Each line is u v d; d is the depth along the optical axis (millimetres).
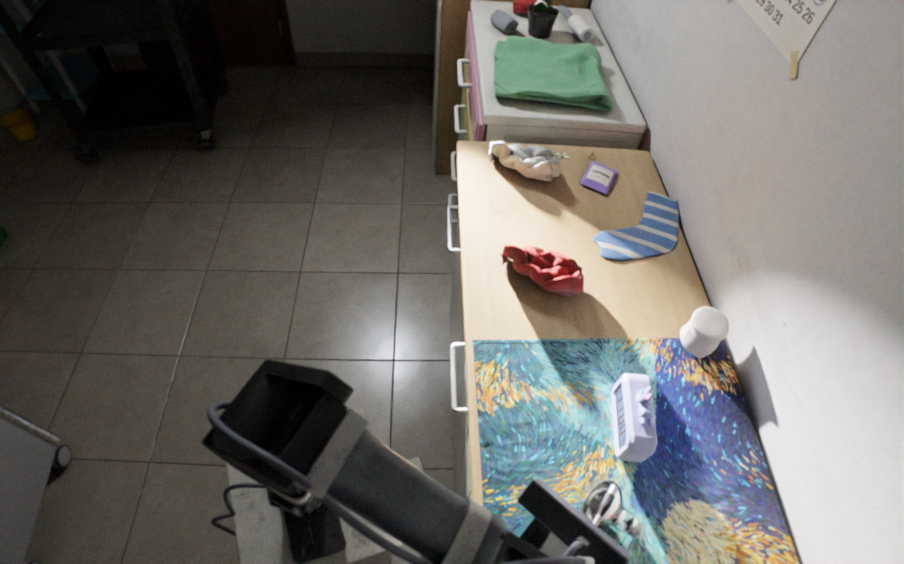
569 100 1286
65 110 2049
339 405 358
